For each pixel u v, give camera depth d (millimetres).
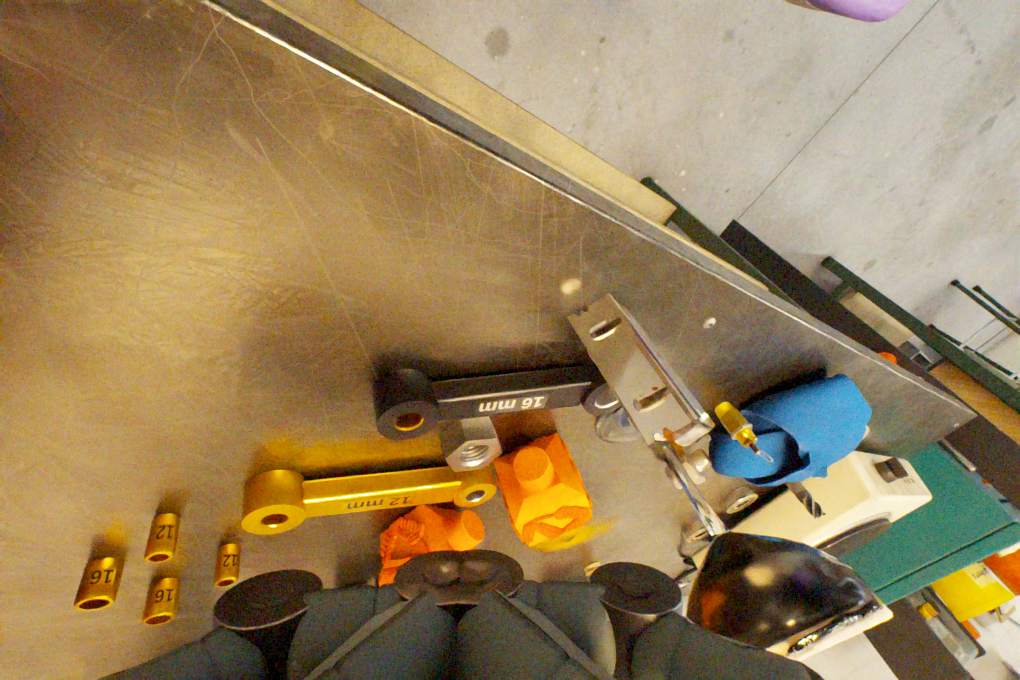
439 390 216
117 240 137
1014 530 676
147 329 159
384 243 166
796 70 1123
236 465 222
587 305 225
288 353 186
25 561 220
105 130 118
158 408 184
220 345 173
